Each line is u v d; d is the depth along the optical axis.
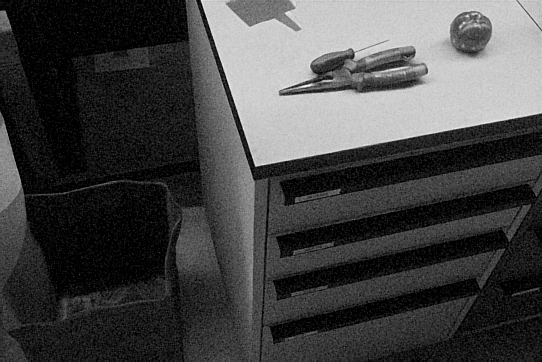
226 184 1.245
